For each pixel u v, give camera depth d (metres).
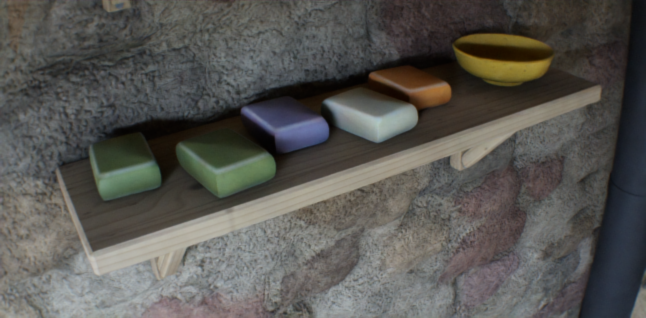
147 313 0.712
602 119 1.119
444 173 0.873
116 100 0.581
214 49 0.643
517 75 0.663
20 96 0.540
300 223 0.765
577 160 1.115
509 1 0.850
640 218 0.987
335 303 0.893
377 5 0.740
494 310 1.134
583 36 1.014
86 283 0.649
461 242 0.996
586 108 1.039
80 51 0.557
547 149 1.041
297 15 0.667
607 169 1.206
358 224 0.843
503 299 1.138
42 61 0.554
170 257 0.570
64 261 0.634
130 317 0.714
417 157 0.566
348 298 0.893
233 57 0.653
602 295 1.092
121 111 0.586
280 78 0.675
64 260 0.634
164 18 0.580
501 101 0.659
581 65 1.025
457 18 0.793
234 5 0.616
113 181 0.488
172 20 0.590
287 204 0.505
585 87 0.695
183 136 0.611
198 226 0.466
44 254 0.601
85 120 0.570
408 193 0.848
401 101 0.596
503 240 1.058
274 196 0.496
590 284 1.128
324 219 0.784
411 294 0.956
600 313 1.107
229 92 0.651
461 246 0.996
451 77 0.736
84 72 0.569
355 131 0.587
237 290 0.767
